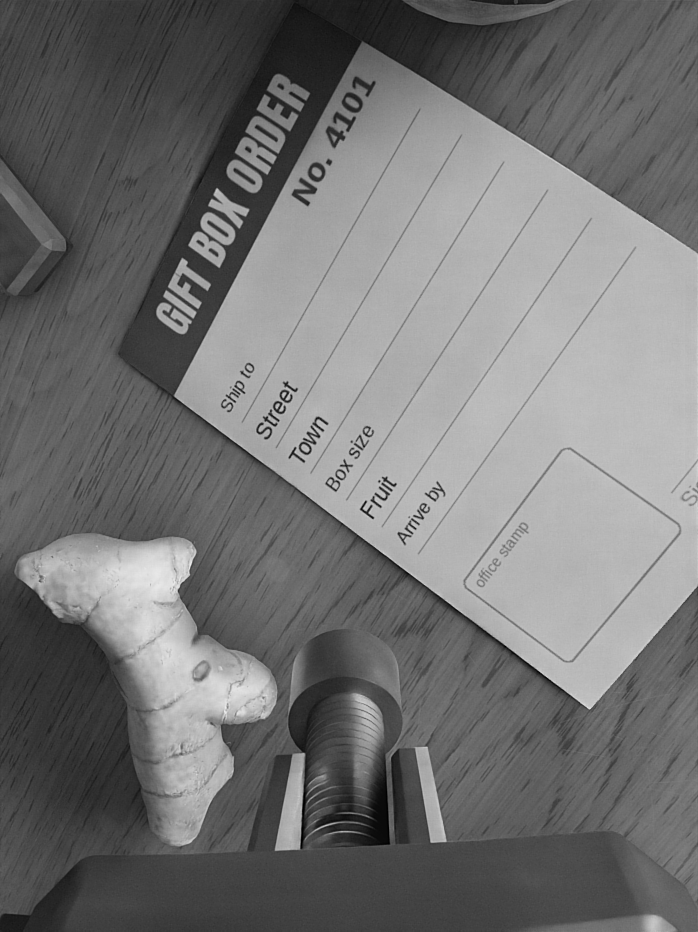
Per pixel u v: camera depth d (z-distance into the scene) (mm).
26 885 395
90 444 328
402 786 179
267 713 309
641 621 270
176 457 317
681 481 258
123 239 305
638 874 125
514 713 293
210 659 300
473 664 294
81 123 302
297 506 304
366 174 270
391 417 284
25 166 313
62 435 332
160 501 323
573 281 256
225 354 300
